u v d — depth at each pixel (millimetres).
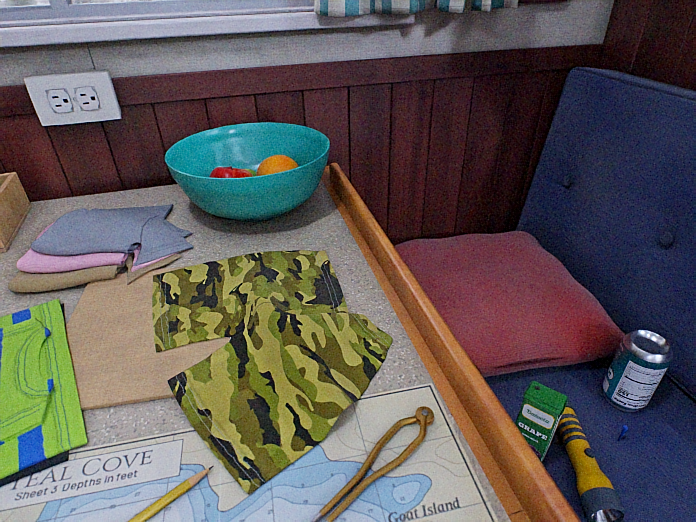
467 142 931
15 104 678
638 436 642
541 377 731
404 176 935
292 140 751
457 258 826
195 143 711
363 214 617
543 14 826
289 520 307
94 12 687
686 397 695
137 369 421
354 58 780
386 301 506
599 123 805
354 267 564
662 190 698
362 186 922
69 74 657
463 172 969
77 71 682
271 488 326
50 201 746
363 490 324
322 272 544
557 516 277
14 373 408
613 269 794
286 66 752
